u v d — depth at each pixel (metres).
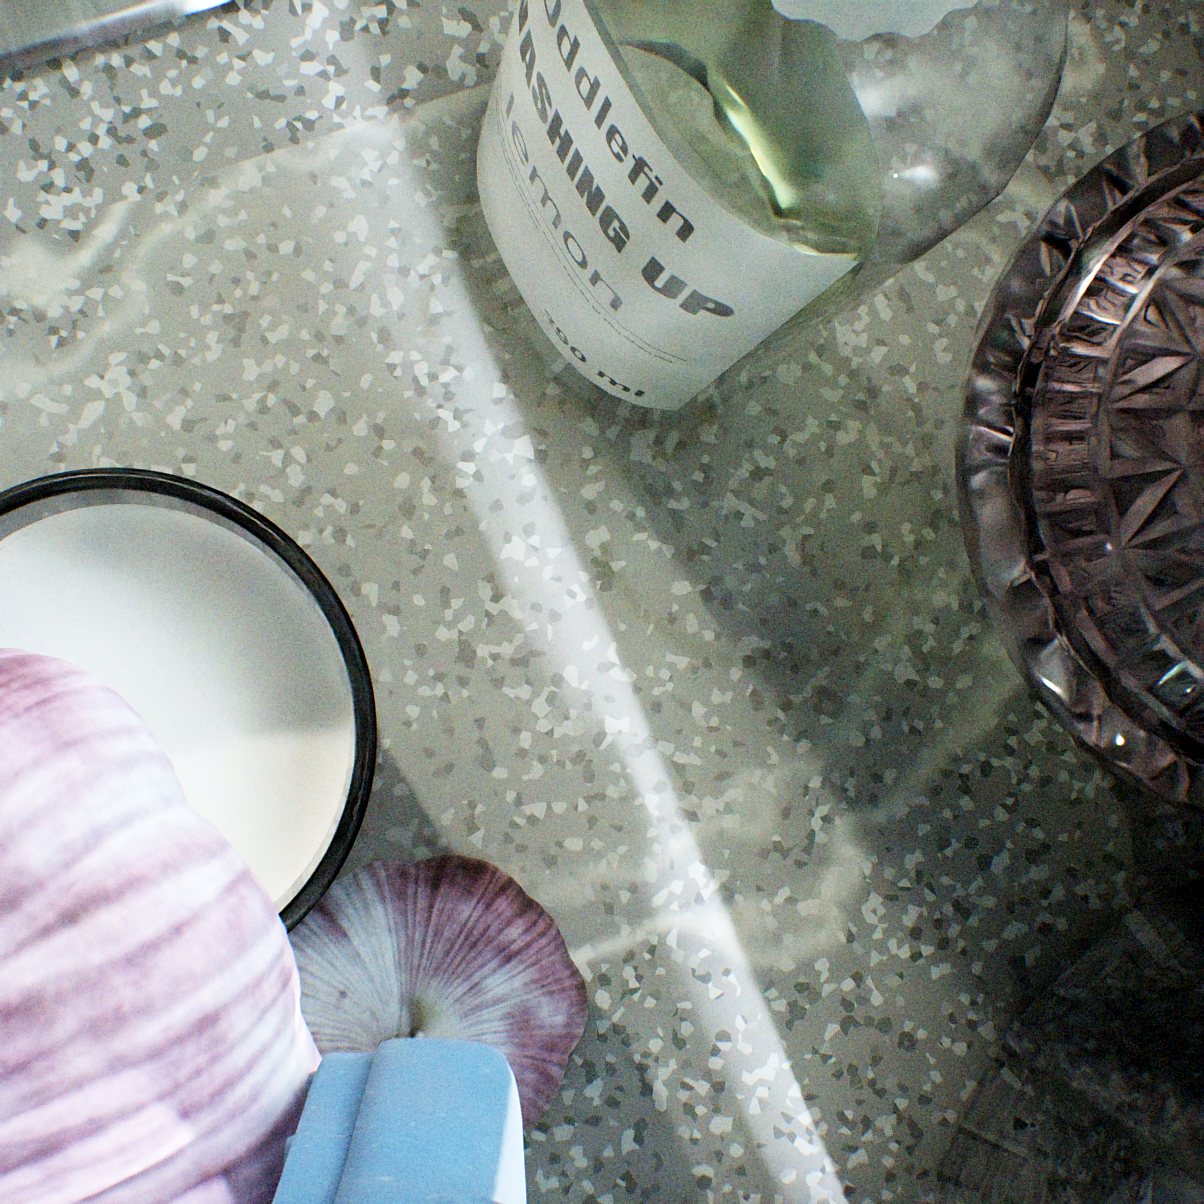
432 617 0.419
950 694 0.428
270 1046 0.133
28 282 0.414
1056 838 0.429
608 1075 0.418
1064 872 0.429
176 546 0.296
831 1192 0.421
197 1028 0.127
